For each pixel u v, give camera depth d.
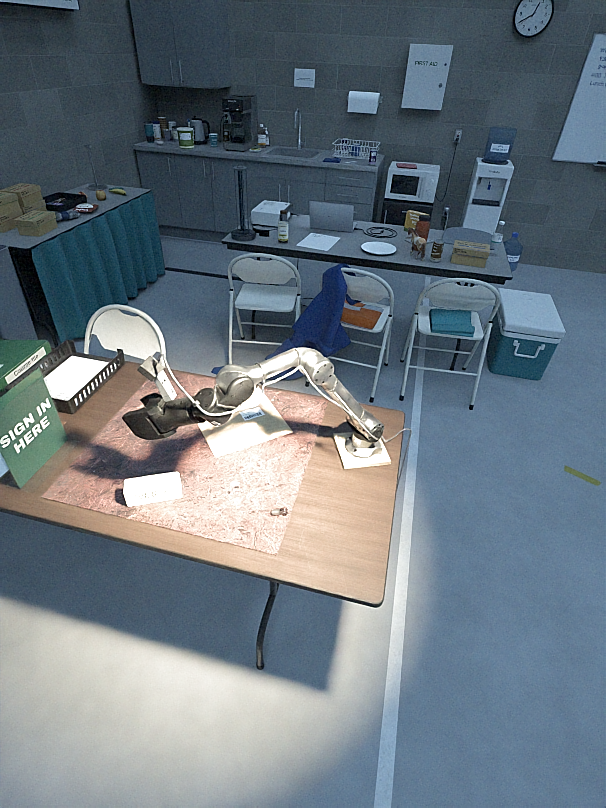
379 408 1.654
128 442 1.466
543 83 3.938
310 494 1.328
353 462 1.414
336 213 3.084
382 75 4.180
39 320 3.087
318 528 1.237
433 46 3.853
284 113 4.560
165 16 4.041
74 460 1.397
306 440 1.504
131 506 1.268
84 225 3.144
